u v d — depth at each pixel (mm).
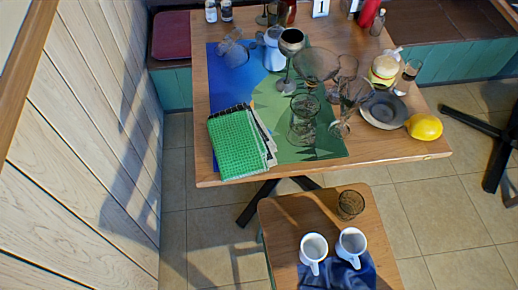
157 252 1418
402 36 1639
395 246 1473
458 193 1621
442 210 1571
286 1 1225
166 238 1486
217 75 1079
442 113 1901
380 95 1013
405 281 1391
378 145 930
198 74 1082
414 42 1614
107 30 1072
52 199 646
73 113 772
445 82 2006
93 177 846
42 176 619
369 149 922
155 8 1693
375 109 998
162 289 1366
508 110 1921
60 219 667
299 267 1001
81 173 781
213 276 1397
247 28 1216
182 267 1416
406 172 1685
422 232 1510
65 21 781
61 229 667
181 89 1688
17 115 535
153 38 1564
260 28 1217
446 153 920
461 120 1843
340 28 1220
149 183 1404
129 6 1378
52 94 686
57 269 637
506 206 1575
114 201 975
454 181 1658
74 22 830
